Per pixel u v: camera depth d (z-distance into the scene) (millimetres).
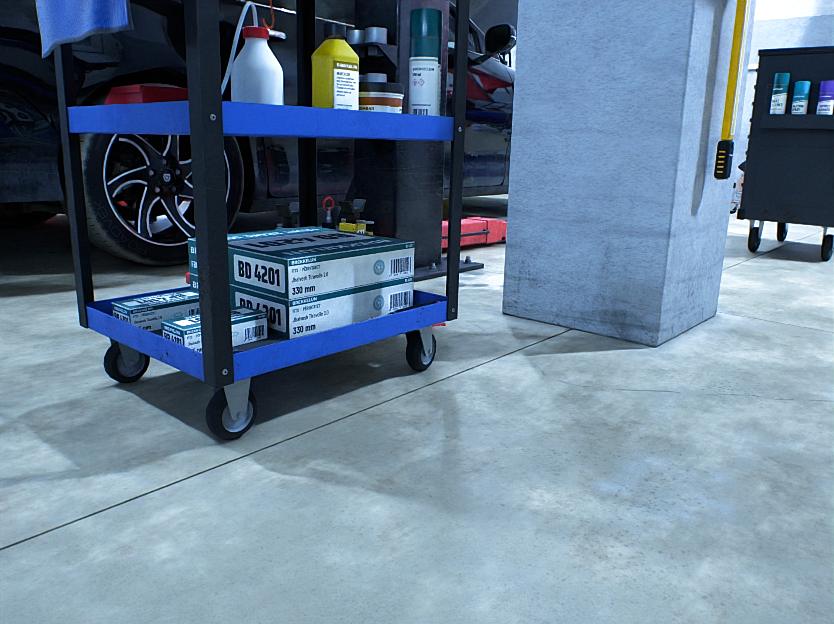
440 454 1057
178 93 1166
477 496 933
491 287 2303
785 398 1330
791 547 824
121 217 2335
